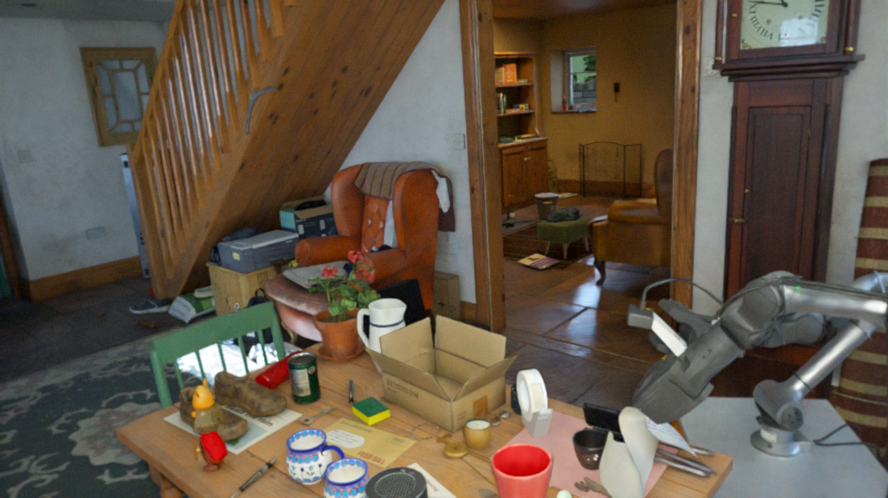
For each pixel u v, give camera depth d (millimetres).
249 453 1363
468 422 1351
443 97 3662
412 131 3892
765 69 2284
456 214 3808
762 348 2508
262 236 4251
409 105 3858
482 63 3456
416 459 1301
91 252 5406
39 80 4964
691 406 1095
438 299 3890
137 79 5496
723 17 2333
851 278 2478
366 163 3968
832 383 2614
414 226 3578
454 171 3738
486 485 1201
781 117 2315
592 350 3529
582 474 1208
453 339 1602
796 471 1328
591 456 1194
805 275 2391
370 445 1360
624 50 7443
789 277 974
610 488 1145
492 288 3778
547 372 3300
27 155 4953
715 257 2819
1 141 4824
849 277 2482
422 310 3467
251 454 1359
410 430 1412
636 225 4320
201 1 3461
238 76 3384
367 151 4213
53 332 4385
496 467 1127
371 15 3226
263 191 4095
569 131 8183
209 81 5351
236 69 3381
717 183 2738
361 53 3450
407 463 1289
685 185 2812
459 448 1310
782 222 2396
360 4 3105
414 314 3428
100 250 5459
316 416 1490
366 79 3693
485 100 3514
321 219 4447
